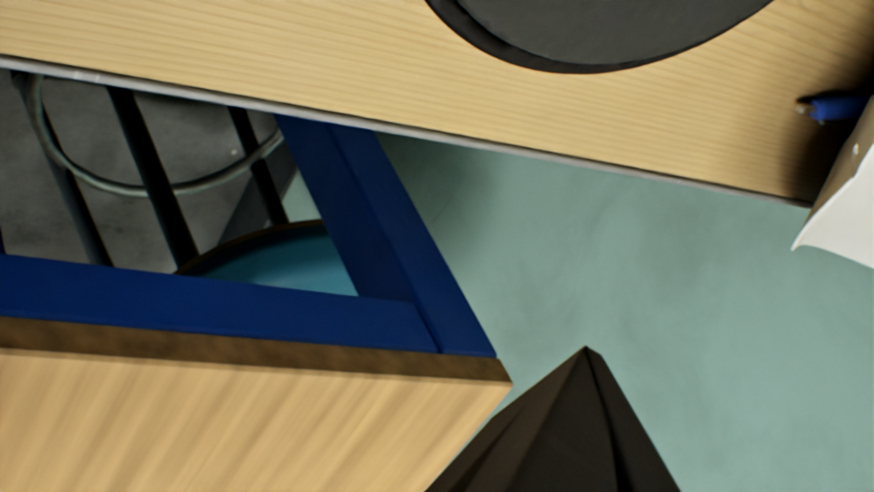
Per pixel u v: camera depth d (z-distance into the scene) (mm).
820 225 520
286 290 415
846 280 847
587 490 59
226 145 1585
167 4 302
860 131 431
